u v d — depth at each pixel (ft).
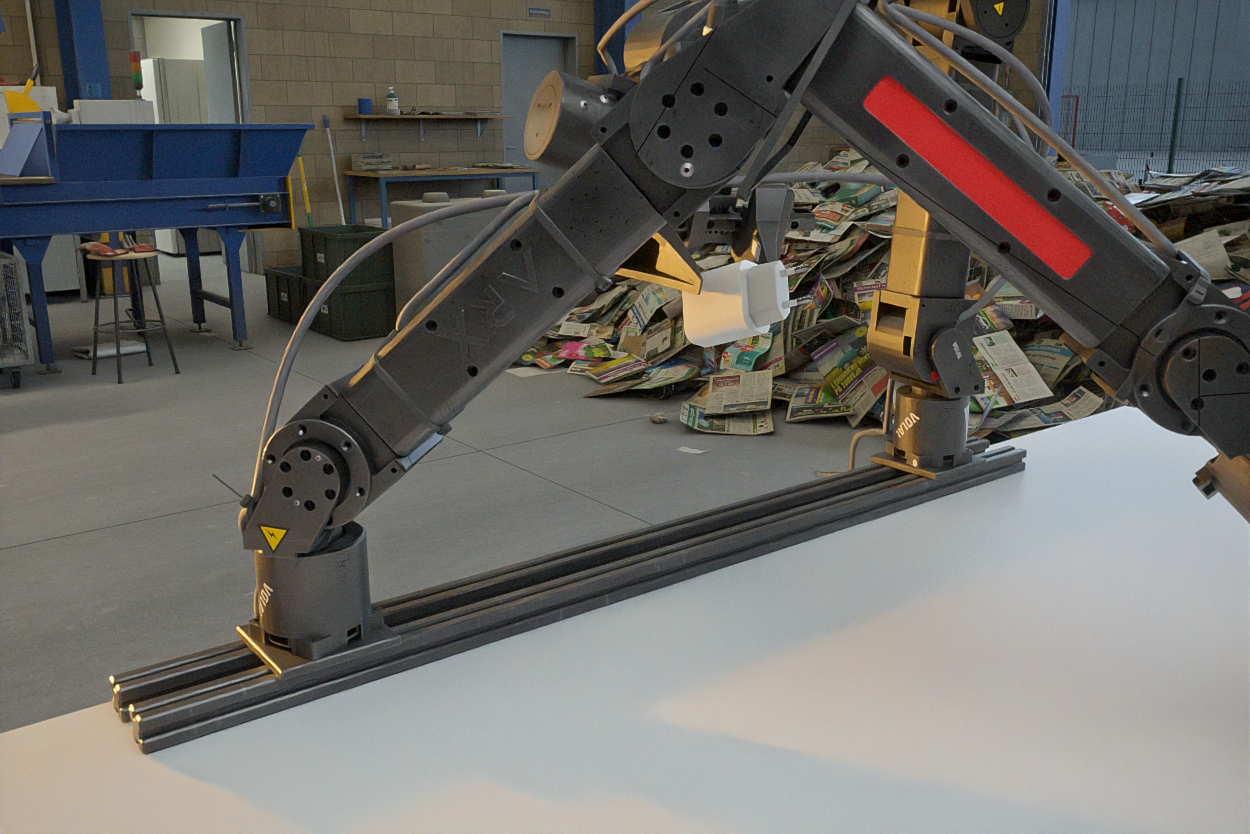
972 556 2.645
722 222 2.343
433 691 2.021
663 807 1.674
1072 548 2.692
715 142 1.661
